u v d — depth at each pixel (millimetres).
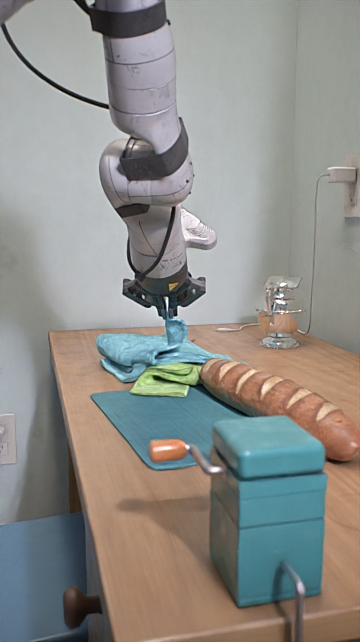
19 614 816
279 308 1158
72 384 938
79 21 1270
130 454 671
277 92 1395
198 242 856
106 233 1358
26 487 1415
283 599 419
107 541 495
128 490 585
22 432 1391
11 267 1323
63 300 1361
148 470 630
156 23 576
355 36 1146
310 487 408
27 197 1306
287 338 1195
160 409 813
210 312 1448
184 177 691
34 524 1049
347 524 523
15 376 1365
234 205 1417
